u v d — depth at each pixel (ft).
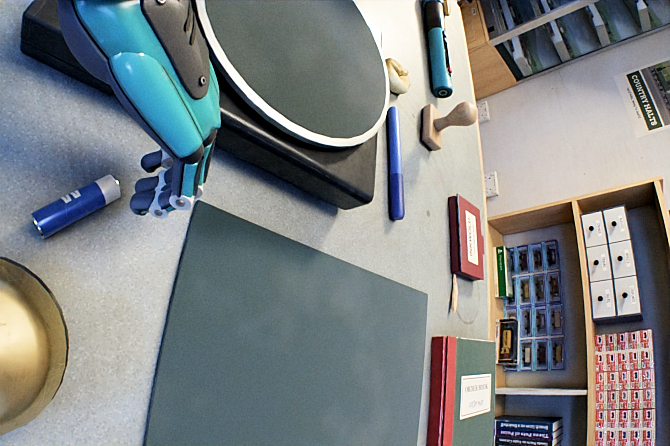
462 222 1.512
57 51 0.505
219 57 0.653
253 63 0.710
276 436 0.729
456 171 1.707
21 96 0.512
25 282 0.404
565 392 3.743
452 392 1.185
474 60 6.347
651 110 4.570
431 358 1.233
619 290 3.749
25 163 0.507
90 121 0.605
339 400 0.881
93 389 0.514
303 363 0.831
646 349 3.387
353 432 0.888
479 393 1.332
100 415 0.509
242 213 0.820
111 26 0.247
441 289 1.375
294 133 0.760
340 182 0.892
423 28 1.875
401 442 1.013
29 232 0.496
